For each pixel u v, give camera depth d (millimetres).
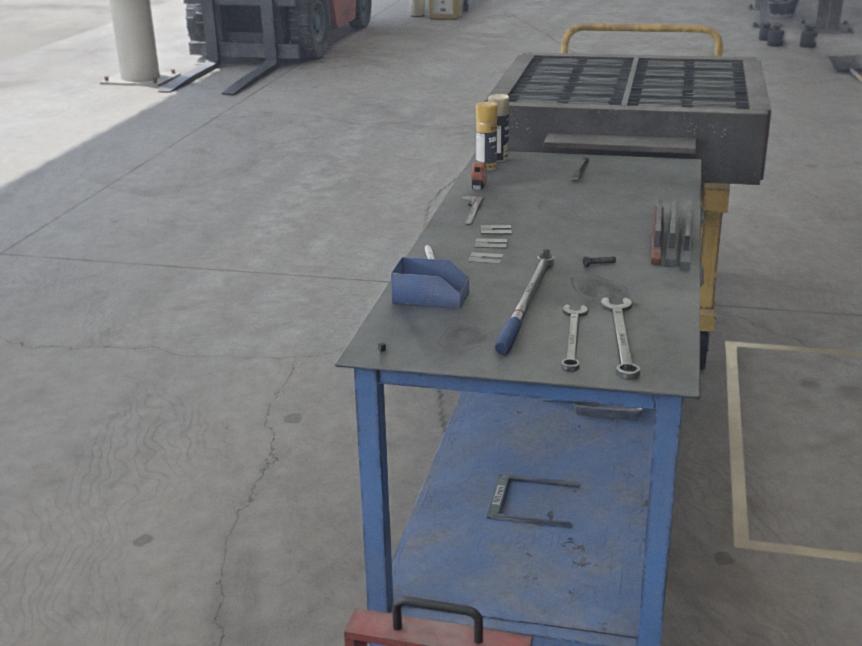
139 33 8114
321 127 7031
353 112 7370
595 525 2760
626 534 2723
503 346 2180
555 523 2757
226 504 3194
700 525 3059
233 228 5336
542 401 3343
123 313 4442
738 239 5071
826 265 4764
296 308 4455
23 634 2706
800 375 3851
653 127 3515
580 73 4004
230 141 6765
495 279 2550
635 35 9659
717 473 3295
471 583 2561
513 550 2672
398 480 3291
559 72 4052
